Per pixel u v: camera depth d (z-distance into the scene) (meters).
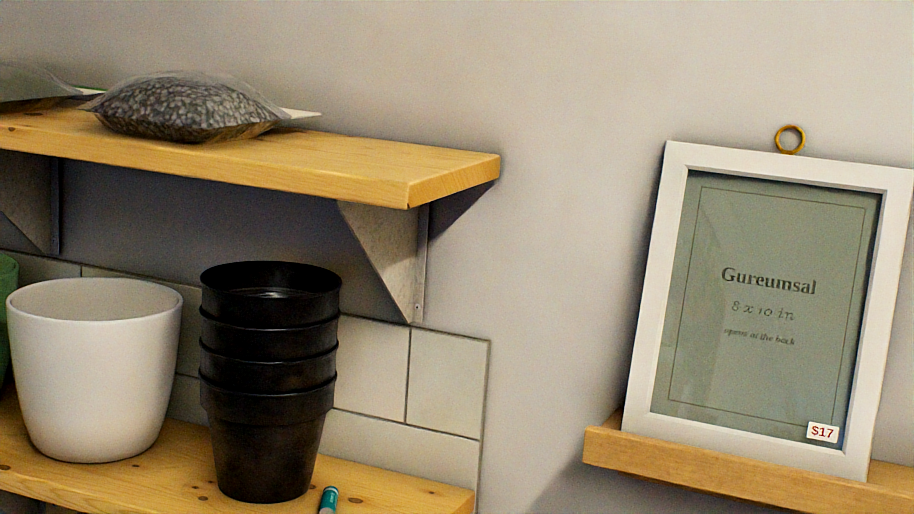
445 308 1.207
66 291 1.299
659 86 1.086
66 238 1.376
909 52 1.001
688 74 1.074
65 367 1.168
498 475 1.217
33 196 1.335
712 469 1.017
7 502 1.399
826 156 1.041
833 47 1.024
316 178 0.998
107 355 1.171
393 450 1.250
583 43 1.106
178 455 1.253
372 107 1.199
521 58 1.131
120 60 1.305
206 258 1.307
